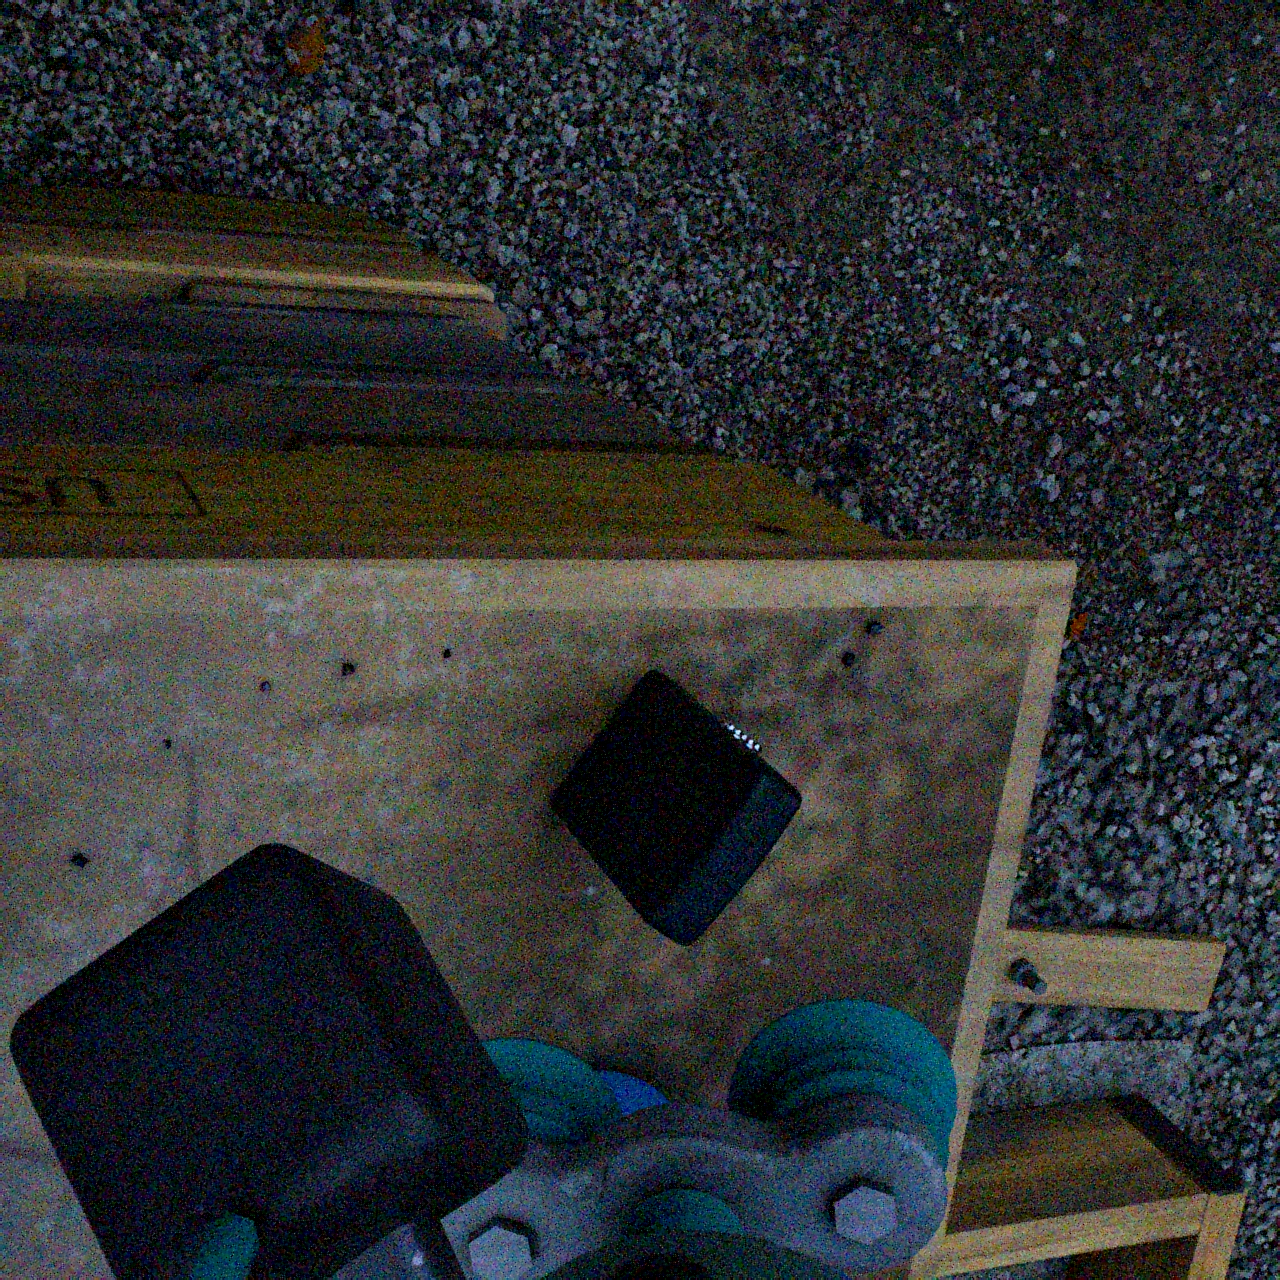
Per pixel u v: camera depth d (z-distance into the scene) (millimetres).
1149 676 1457
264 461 461
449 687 376
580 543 389
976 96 1226
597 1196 244
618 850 363
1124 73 1261
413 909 390
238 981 119
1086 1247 1440
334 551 363
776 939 429
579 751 392
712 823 345
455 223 1124
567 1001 413
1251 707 1510
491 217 1135
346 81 1075
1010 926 1479
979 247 1267
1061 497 1367
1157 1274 1537
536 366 673
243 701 360
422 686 373
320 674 364
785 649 402
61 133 1030
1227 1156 1690
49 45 1010
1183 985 1561
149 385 573
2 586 336
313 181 1089
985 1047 1532
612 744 385
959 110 1225
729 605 393
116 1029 121
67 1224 386
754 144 1180
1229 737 1505
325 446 481
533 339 1172
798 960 433
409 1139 115
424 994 130
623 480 486
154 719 355
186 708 356
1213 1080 1648
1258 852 1572
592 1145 248
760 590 395
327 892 123
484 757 384
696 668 396
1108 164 1281
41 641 342
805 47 1172
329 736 370
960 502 1334
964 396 1303
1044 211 1273
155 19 1027
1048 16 1225
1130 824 1507
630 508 459
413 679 372
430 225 1120
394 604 365
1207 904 1564
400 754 377
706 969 424
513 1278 245
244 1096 117
